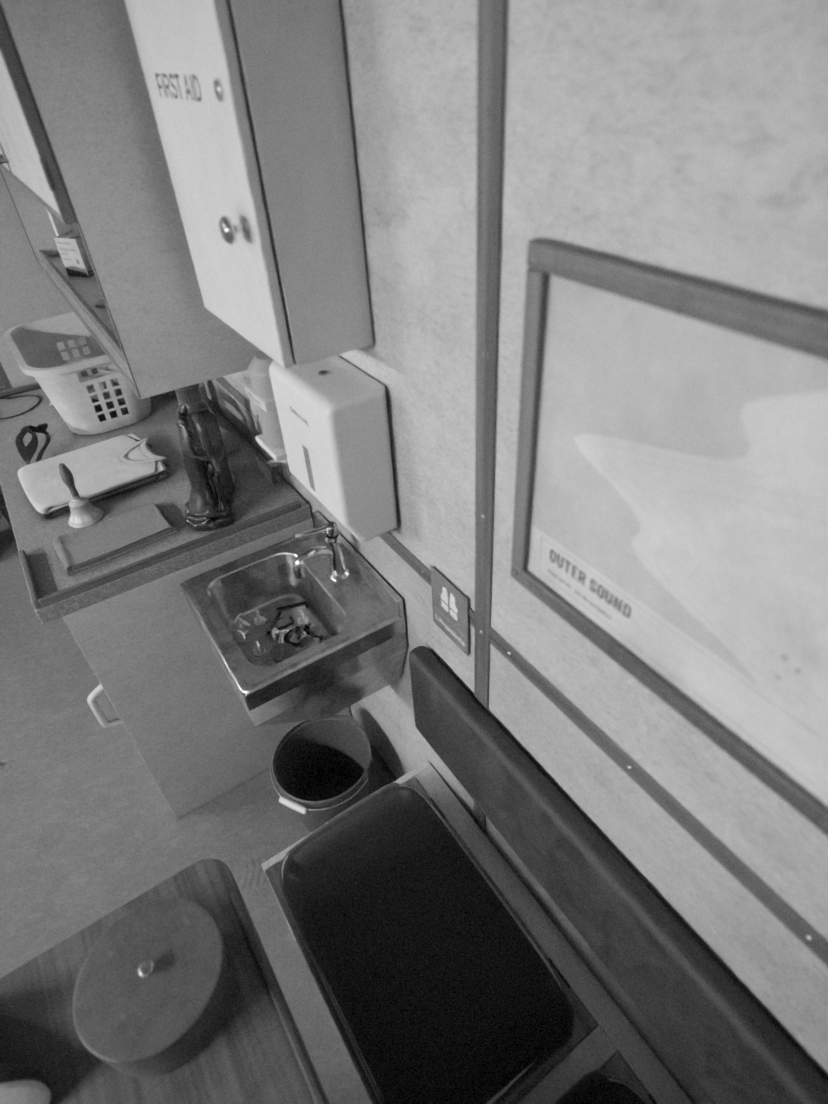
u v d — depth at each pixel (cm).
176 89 86.8
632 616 71.1
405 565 125.0
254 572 152.0
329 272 89.9
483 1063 108.1
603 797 94.8
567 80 53.6
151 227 112.0
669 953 86.2
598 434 64.6
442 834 139.2
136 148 105.2
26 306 215.7
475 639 110.1
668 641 67.7
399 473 111.1
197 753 184.7
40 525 160.4
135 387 124.8
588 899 101.1
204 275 109.4
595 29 49.9
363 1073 113.4
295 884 132.4
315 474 113.3
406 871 133.3
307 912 128.1
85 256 186.0
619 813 92.7
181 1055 86.0
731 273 48.2
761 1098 80.5
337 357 111.9
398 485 113.3
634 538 66.1
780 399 47.4
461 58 62.5
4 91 104.5
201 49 75.1
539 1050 109.4
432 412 93.5
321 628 150.1
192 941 91.8
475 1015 113.4
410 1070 107.9
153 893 105.9
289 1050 88.6
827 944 66.8
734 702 63.1
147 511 159.4
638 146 50.6
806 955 70.7
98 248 109.2
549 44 53.8
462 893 129.4
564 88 54.2
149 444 188.5
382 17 69.9
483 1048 109.7
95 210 106.3
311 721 189.9
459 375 83.9
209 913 94.7
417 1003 115.2
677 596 64.1
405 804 145.0
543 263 60.7
